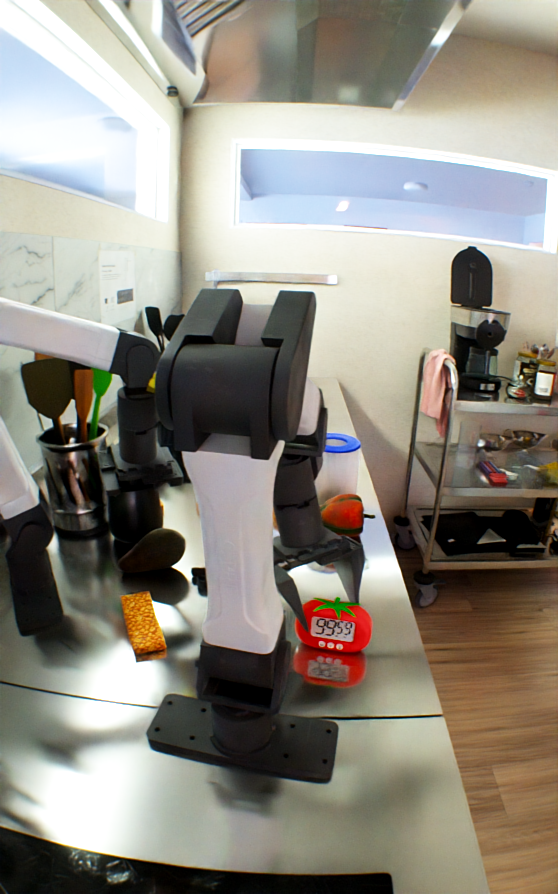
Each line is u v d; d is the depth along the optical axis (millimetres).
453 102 1759
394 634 638
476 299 1938
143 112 1431
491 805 1107
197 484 341
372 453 2336
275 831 369
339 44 1564
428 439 2306
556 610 1943
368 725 492
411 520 2217
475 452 2158
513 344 2133
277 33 1490
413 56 1340
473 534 2081
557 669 1605
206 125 1824
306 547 586
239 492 337
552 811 1053
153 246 1634
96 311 1174
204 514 354
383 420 2277
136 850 337
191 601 694
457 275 1915
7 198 725
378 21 1518
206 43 1277
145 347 621
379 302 2087
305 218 6729
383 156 4108
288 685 549
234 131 1835
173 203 1837
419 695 533
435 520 1821
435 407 1804
